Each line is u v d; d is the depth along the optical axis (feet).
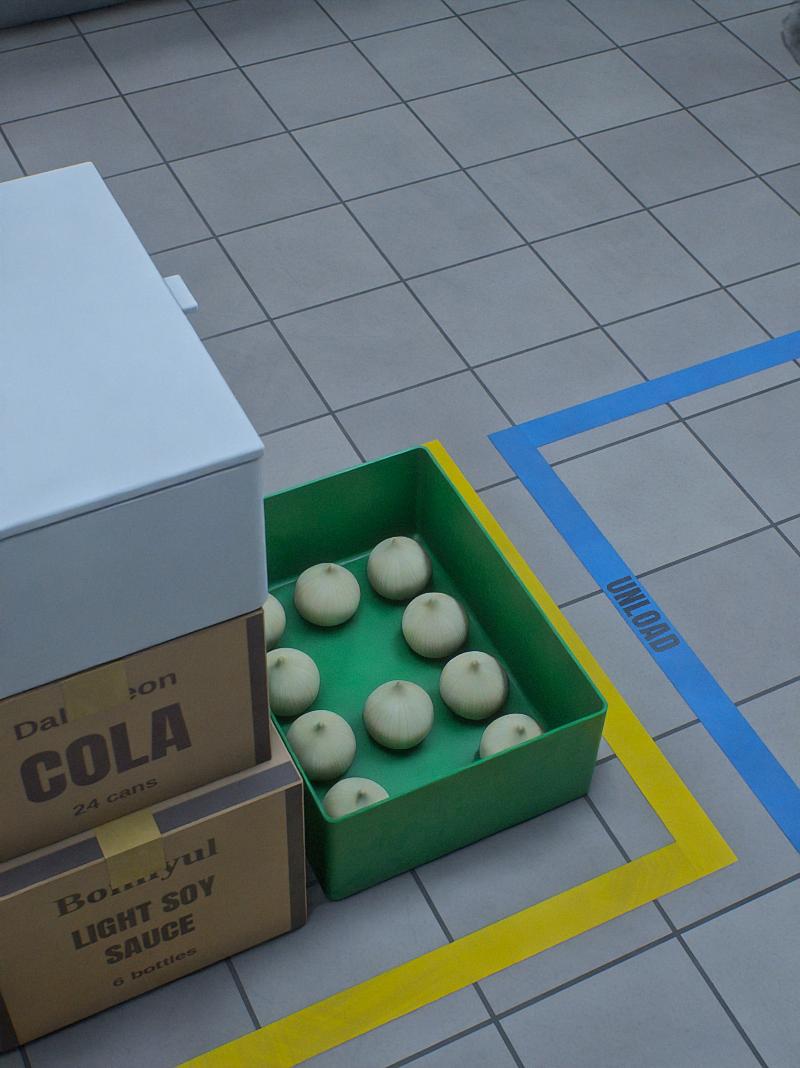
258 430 6.296
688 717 5.385
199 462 3.299
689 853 5.019
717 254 7.148
